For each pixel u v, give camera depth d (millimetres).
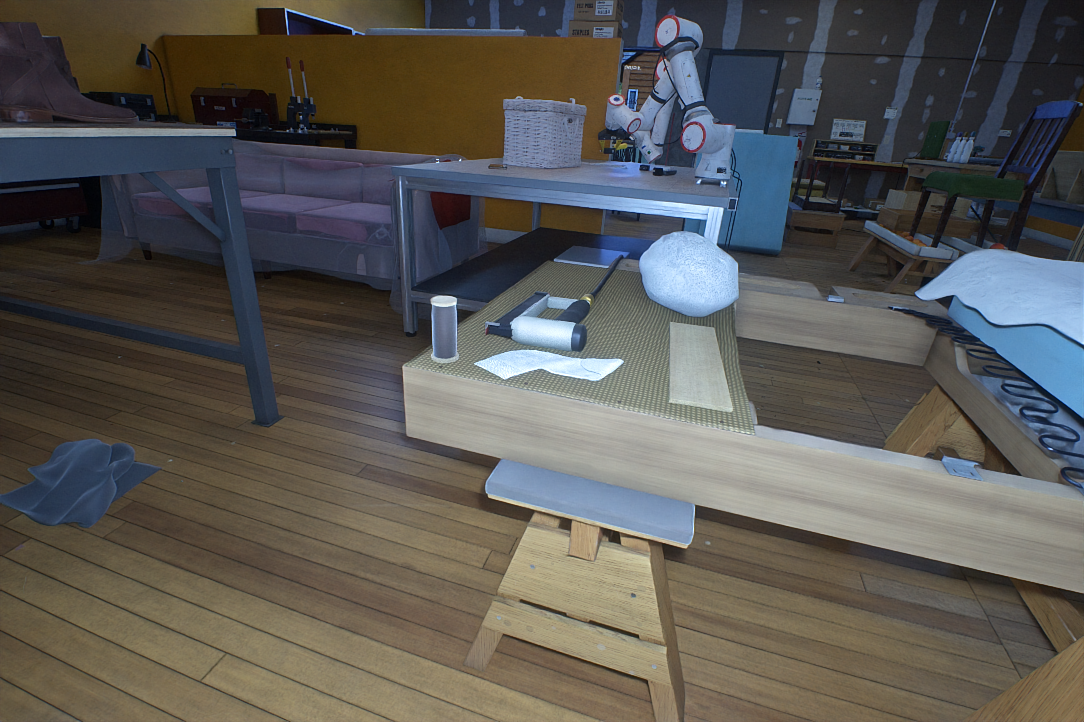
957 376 928
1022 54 6393
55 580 1034
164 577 1062
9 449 1413
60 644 911
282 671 899
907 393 2104
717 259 912
